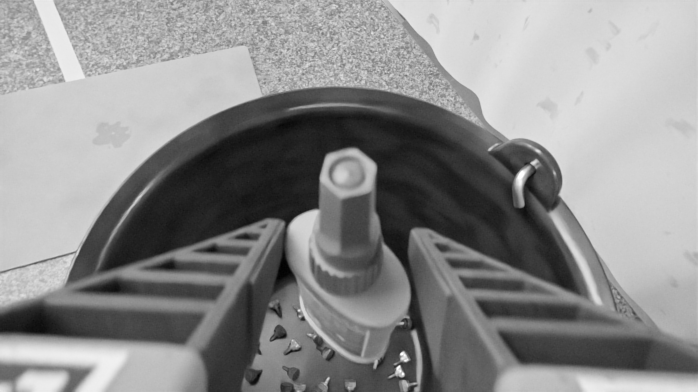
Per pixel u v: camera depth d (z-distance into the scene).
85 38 0.659
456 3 0.588
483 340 0.065
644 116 0.429
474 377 0.067
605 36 0.437
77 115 0.599
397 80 0.660
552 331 0.069
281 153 0.346
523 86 0.551
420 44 1.059
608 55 0.441
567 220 0.284
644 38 0.398
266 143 0.331
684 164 0.418
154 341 0.070
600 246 0.554
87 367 0.052
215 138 0.304
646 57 0.400
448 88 0.659
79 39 0.658
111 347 0.056
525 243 0.311
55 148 0.576
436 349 0.088
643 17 0.395
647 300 0.520
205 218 0.346
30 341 0.056
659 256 0.477
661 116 0.417
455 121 0.312
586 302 0.080
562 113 0.524
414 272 0.117
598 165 0.504
